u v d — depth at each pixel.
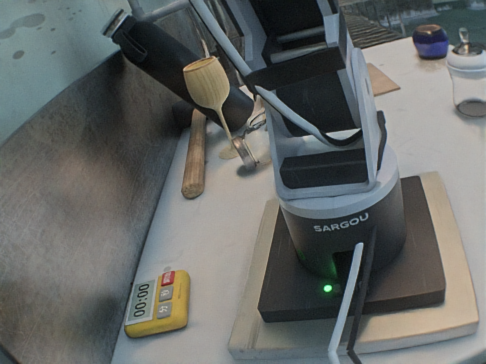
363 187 0.237
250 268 0.345
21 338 0.230
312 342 0.255
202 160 0.569
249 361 0.279
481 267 0.257
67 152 0.368
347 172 0.241
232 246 0.408
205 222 0.465
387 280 0.256
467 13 3.715
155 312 0.336
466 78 0.400
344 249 0.258
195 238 0.445
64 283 0.304
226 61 1.239
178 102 0.751
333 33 0.202
